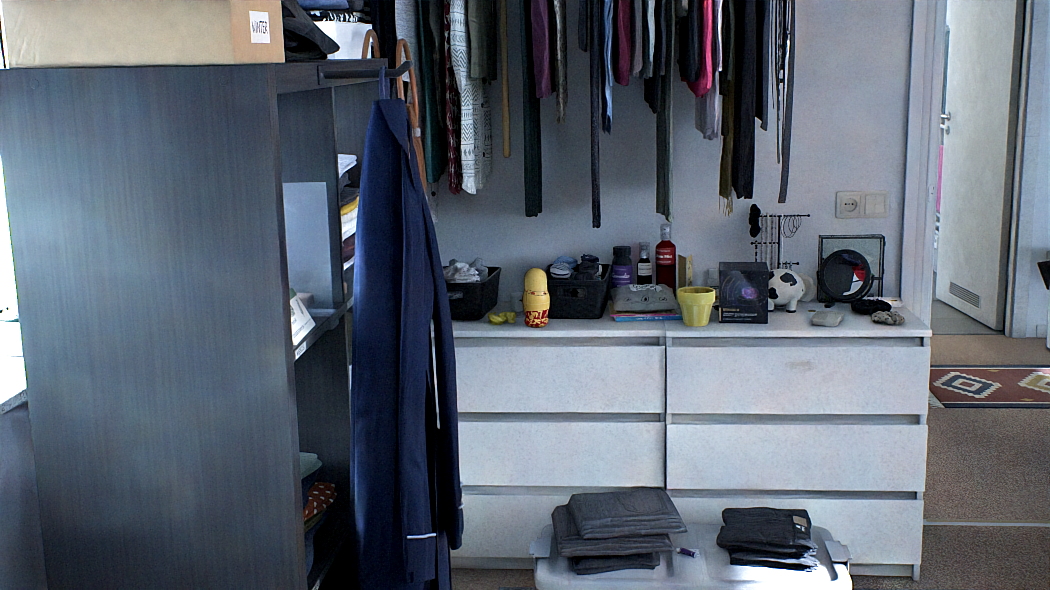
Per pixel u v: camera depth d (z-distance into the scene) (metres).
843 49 3.473
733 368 3.265
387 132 1.727
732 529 3.124
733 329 3.257
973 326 6.301
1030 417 4.782
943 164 6.800
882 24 3.451
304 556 1.648
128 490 1.615
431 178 3.170
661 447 3.335
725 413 3.293
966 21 6.432
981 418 4.781
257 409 1.577
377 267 1.714
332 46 2.193
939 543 3.610
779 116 3.182
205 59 1.494
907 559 3.339
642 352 3.283
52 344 1.580
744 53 3.098
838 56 3.478
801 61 3.489
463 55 3.051
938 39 3.439
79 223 1.543
